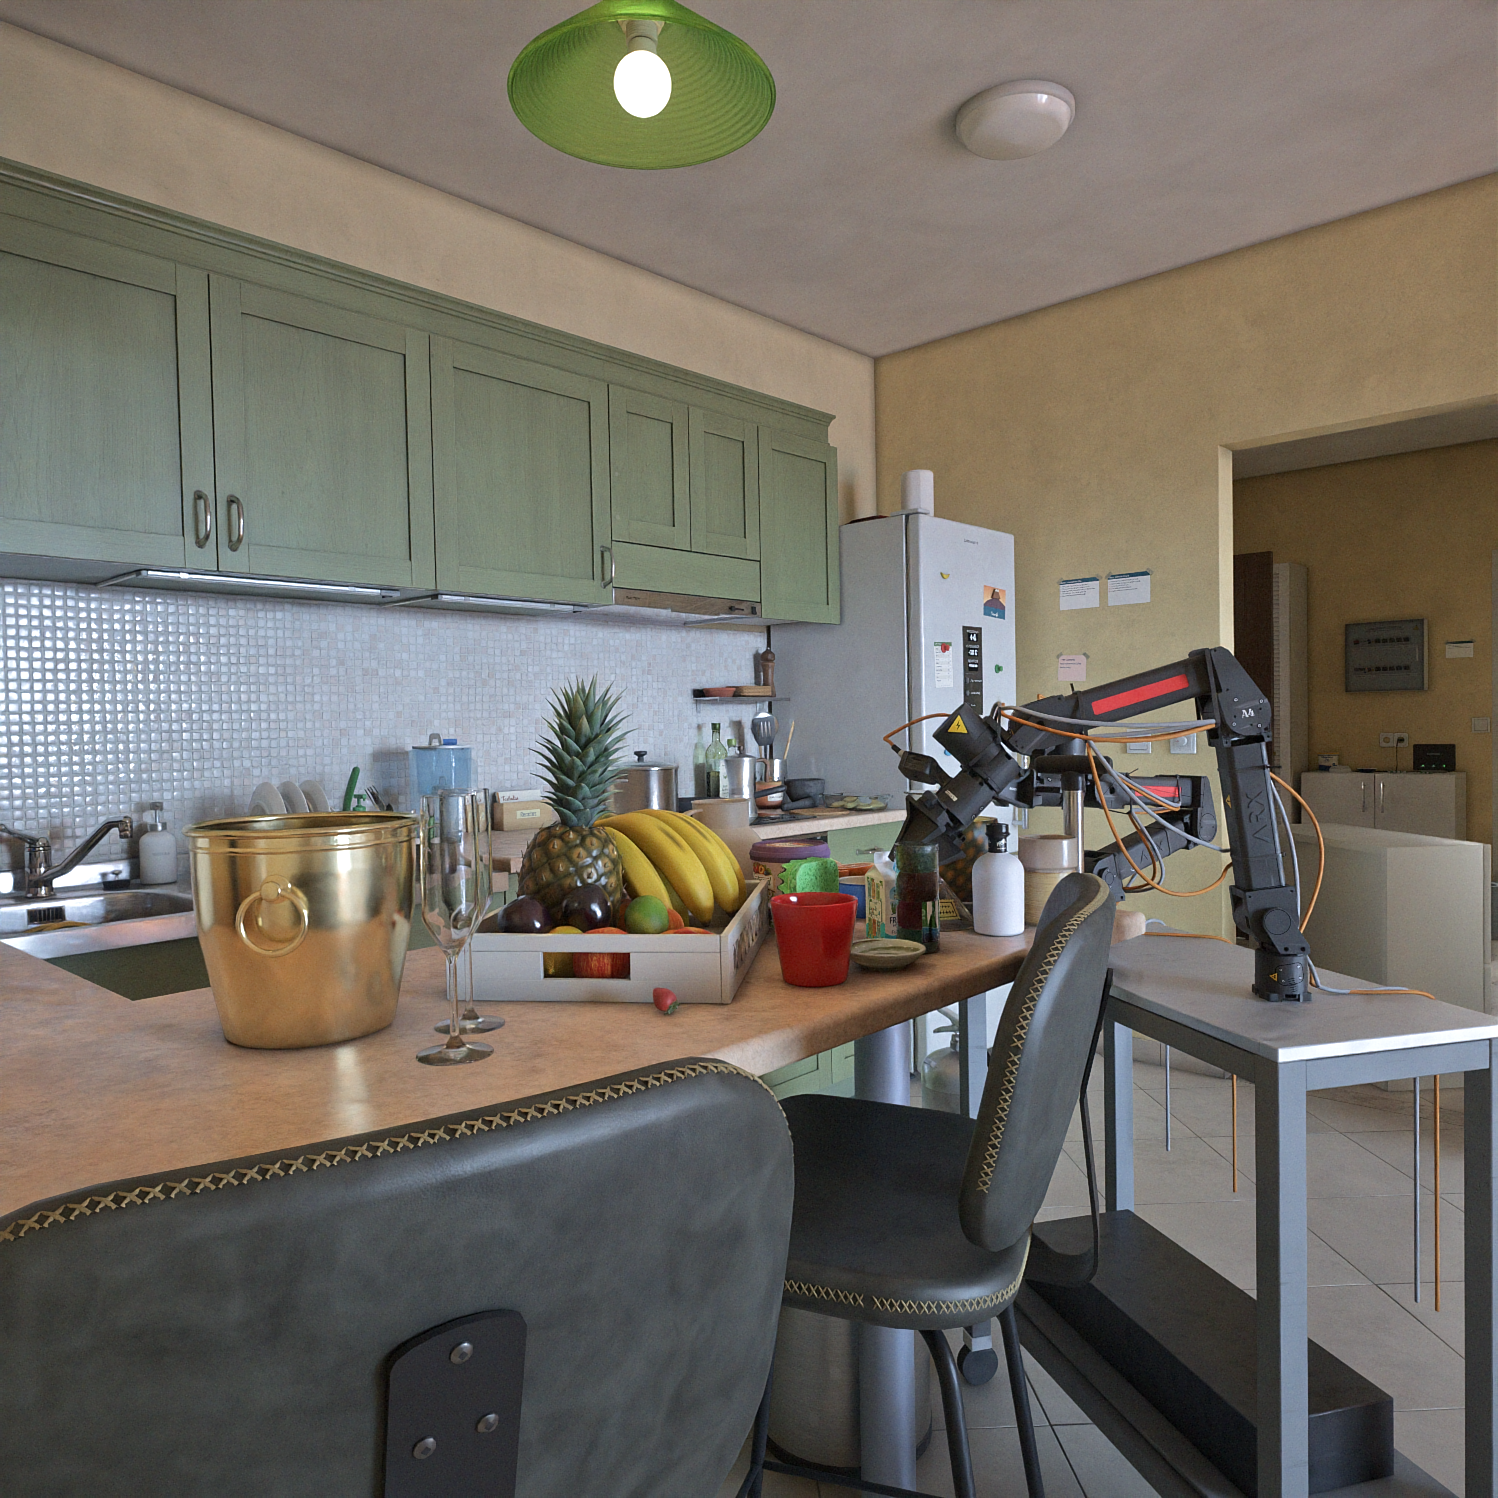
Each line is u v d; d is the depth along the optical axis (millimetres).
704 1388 594
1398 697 6241
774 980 1202
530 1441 507
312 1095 851
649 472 3061
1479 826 5995
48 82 2286
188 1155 734
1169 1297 1618
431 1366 459
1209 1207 2621
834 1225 1079
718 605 3253
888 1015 1121
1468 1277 1293
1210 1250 2411
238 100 2521
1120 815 3762
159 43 2308
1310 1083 1196
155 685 2436
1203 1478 1377
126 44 2309
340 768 2754
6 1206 660
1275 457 6234
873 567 3597
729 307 3790
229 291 2214
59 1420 405
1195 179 2983
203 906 969
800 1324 1713
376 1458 462
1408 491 6174
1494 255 2984
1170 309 3589
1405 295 3131
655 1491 584
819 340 4152
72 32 2266
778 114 2624
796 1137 1297
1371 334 3193
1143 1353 1539
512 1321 477
